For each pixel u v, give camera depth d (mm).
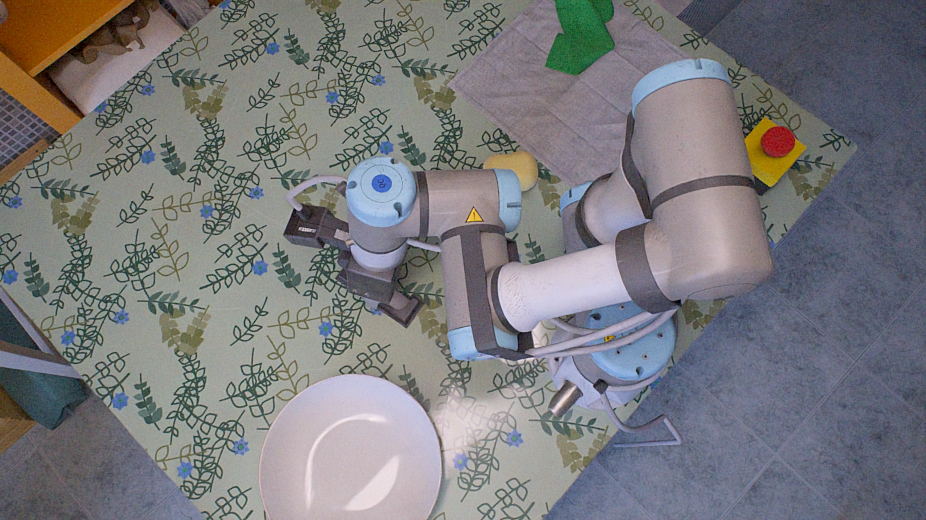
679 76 487
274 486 793
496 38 999
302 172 947
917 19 2027
